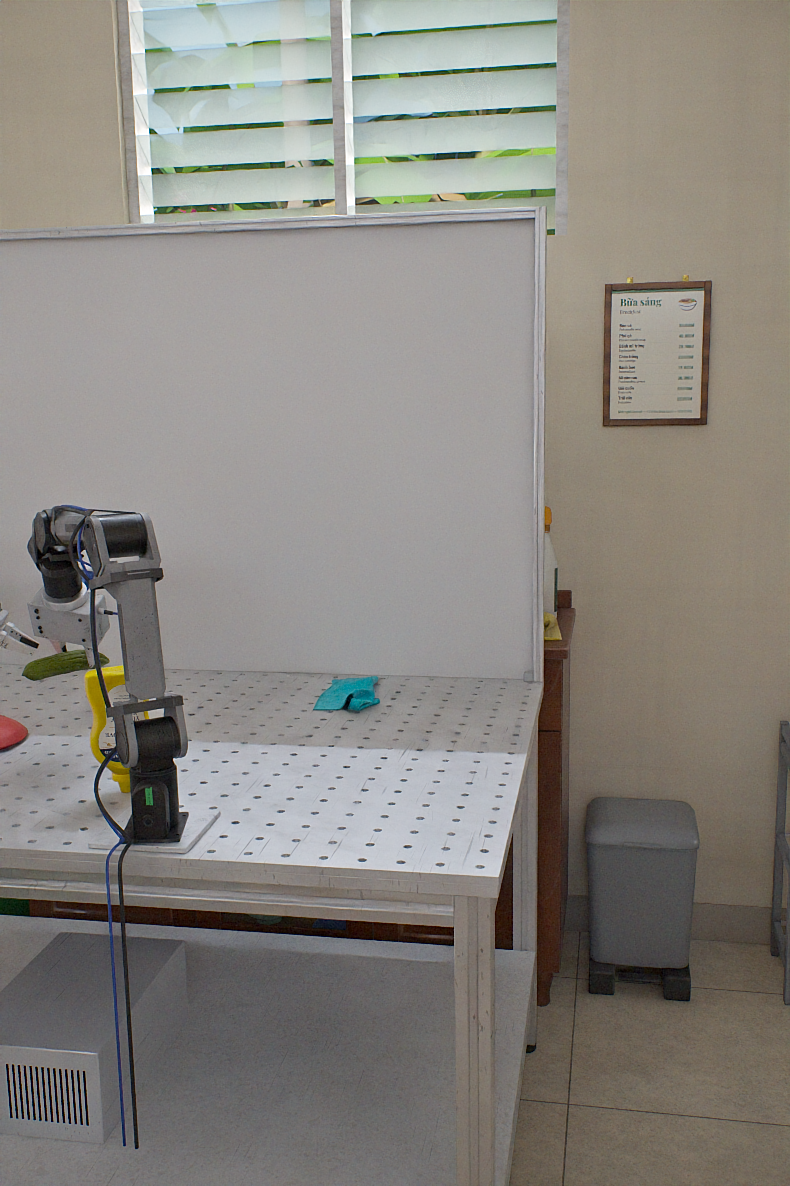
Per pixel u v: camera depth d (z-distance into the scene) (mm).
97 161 2897
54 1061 1830
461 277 2272
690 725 2883
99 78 2859
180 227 2337
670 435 2766
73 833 1608
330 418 2369
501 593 2372
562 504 2842
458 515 2358
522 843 2412
